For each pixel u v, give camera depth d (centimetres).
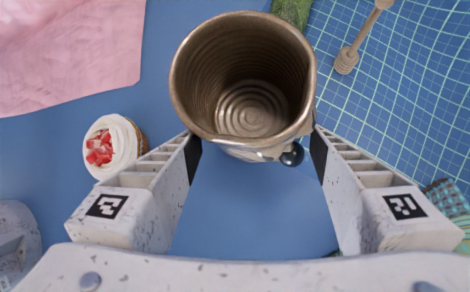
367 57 21.9
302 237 21.3
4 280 21.9
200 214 22.9
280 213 21.9
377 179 8.2
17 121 28.3
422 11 21.5
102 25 25.8
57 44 26.7
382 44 21.8
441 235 5.2
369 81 21.7
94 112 25.9
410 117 20.6
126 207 7.1
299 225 21.5
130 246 6.3
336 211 9.6
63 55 26.7
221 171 23.1
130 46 25.5
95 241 6.5
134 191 7.9
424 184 19.7
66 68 26.8
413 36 21.4
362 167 9.2
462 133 19.6
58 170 26.0
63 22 26.9
